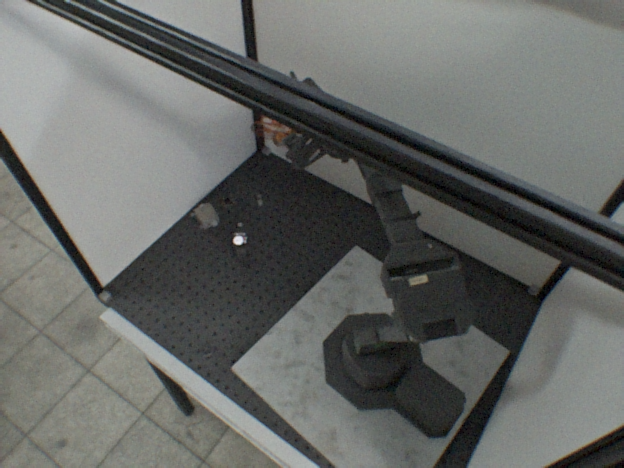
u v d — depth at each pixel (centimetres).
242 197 128.4
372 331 83.8
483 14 77.5
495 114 88.3
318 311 106.6
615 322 51.1
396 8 85.9
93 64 81.5
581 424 44.4
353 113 25.7
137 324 105.7
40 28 71.0
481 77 85.1
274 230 121.9
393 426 91.9
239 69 28.6
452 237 117.6
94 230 100.2
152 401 183.5
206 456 172.0
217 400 96.2
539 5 71.7
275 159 137.3
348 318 104.7
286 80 27.3
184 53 28.8
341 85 105.9
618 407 38.5
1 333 199.4
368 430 91.4
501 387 98.3
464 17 79.7
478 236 112.1
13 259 221.7
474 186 22.5
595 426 40.9
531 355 88.2
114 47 83.3
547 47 75.1
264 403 95.7
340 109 26.0
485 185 22.6
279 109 27.6
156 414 180.6
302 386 96.4
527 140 88.0
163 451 172.8
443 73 89.1
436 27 83.8
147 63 91.1
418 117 99.3
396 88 97.7
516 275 113.2
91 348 196.1
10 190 247.4
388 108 102.4
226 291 111.0
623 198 82.2
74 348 195.9
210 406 99.4
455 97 91.0
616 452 29.8
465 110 91.6
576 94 77.2
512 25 76.0
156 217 115.5
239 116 124.4
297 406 94.0
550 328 84.7
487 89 86.0
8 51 68.8
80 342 197.6
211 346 102.3
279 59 111.9
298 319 105.3
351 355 91.9
